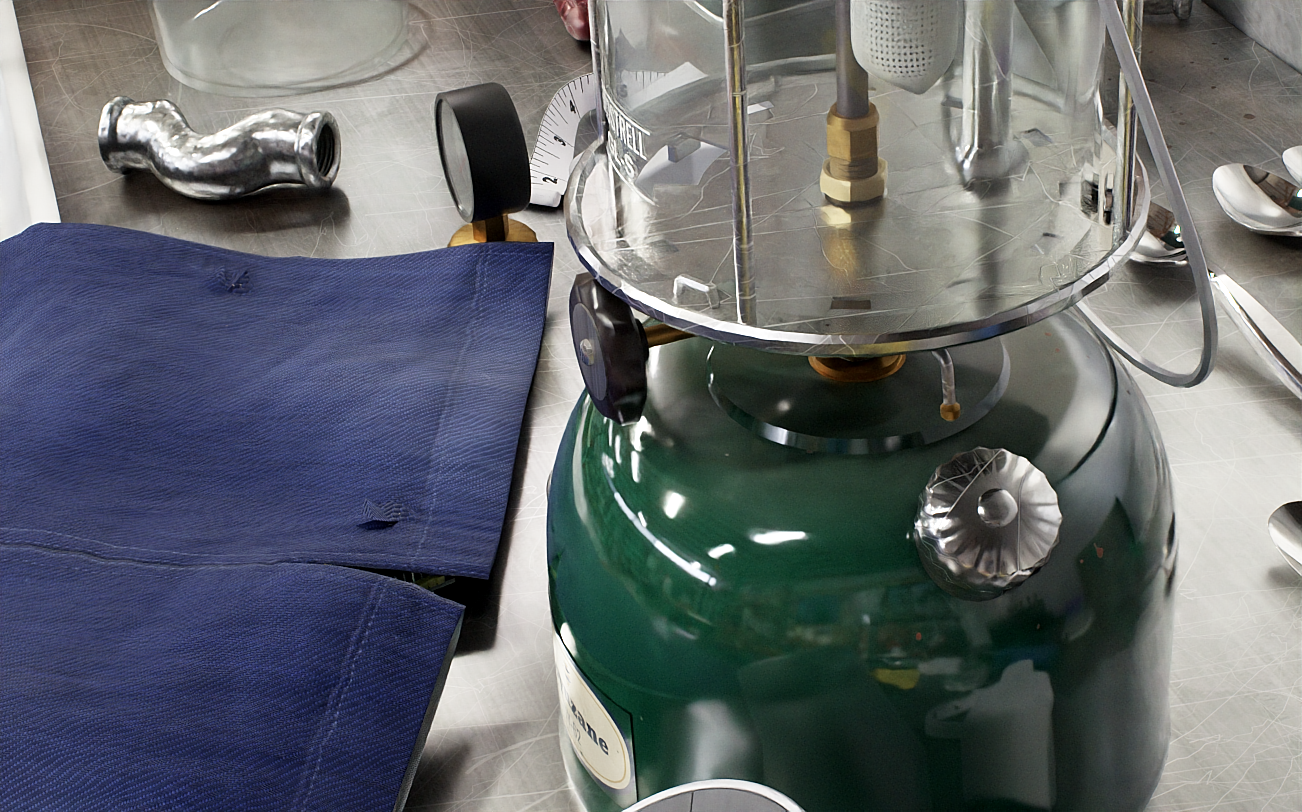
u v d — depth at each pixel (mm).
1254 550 700
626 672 579
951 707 554
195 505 722
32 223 855
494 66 982
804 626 548
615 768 602
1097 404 579
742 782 520
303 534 707
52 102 980
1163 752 627
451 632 658
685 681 565
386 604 657
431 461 738
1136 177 560
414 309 821
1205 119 911
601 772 610
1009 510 531
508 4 1028
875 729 555
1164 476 590
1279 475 729
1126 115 525
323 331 810
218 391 771
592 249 548
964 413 570
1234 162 883
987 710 557
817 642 548
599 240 556
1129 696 586
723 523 555
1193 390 767
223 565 683
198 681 629
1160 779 626
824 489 554
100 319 795
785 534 550
